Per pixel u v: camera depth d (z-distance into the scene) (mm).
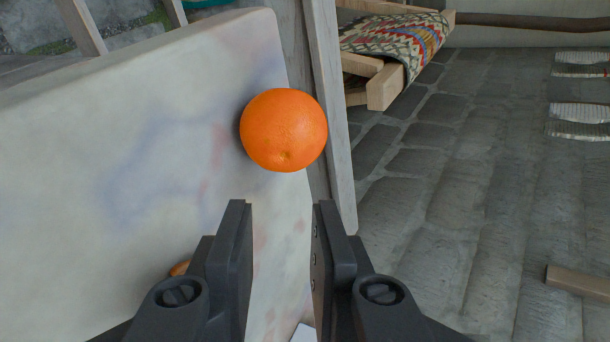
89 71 202
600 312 606
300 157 270
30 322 187
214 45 258
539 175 928
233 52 276
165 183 244
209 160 275
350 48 976
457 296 678
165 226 250
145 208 234
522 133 1104
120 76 205
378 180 1029
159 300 69
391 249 803
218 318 70
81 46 717
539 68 1491
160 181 240
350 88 1057
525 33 1705
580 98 1227
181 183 256
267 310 391
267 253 370
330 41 556
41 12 811
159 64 224
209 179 279
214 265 74
